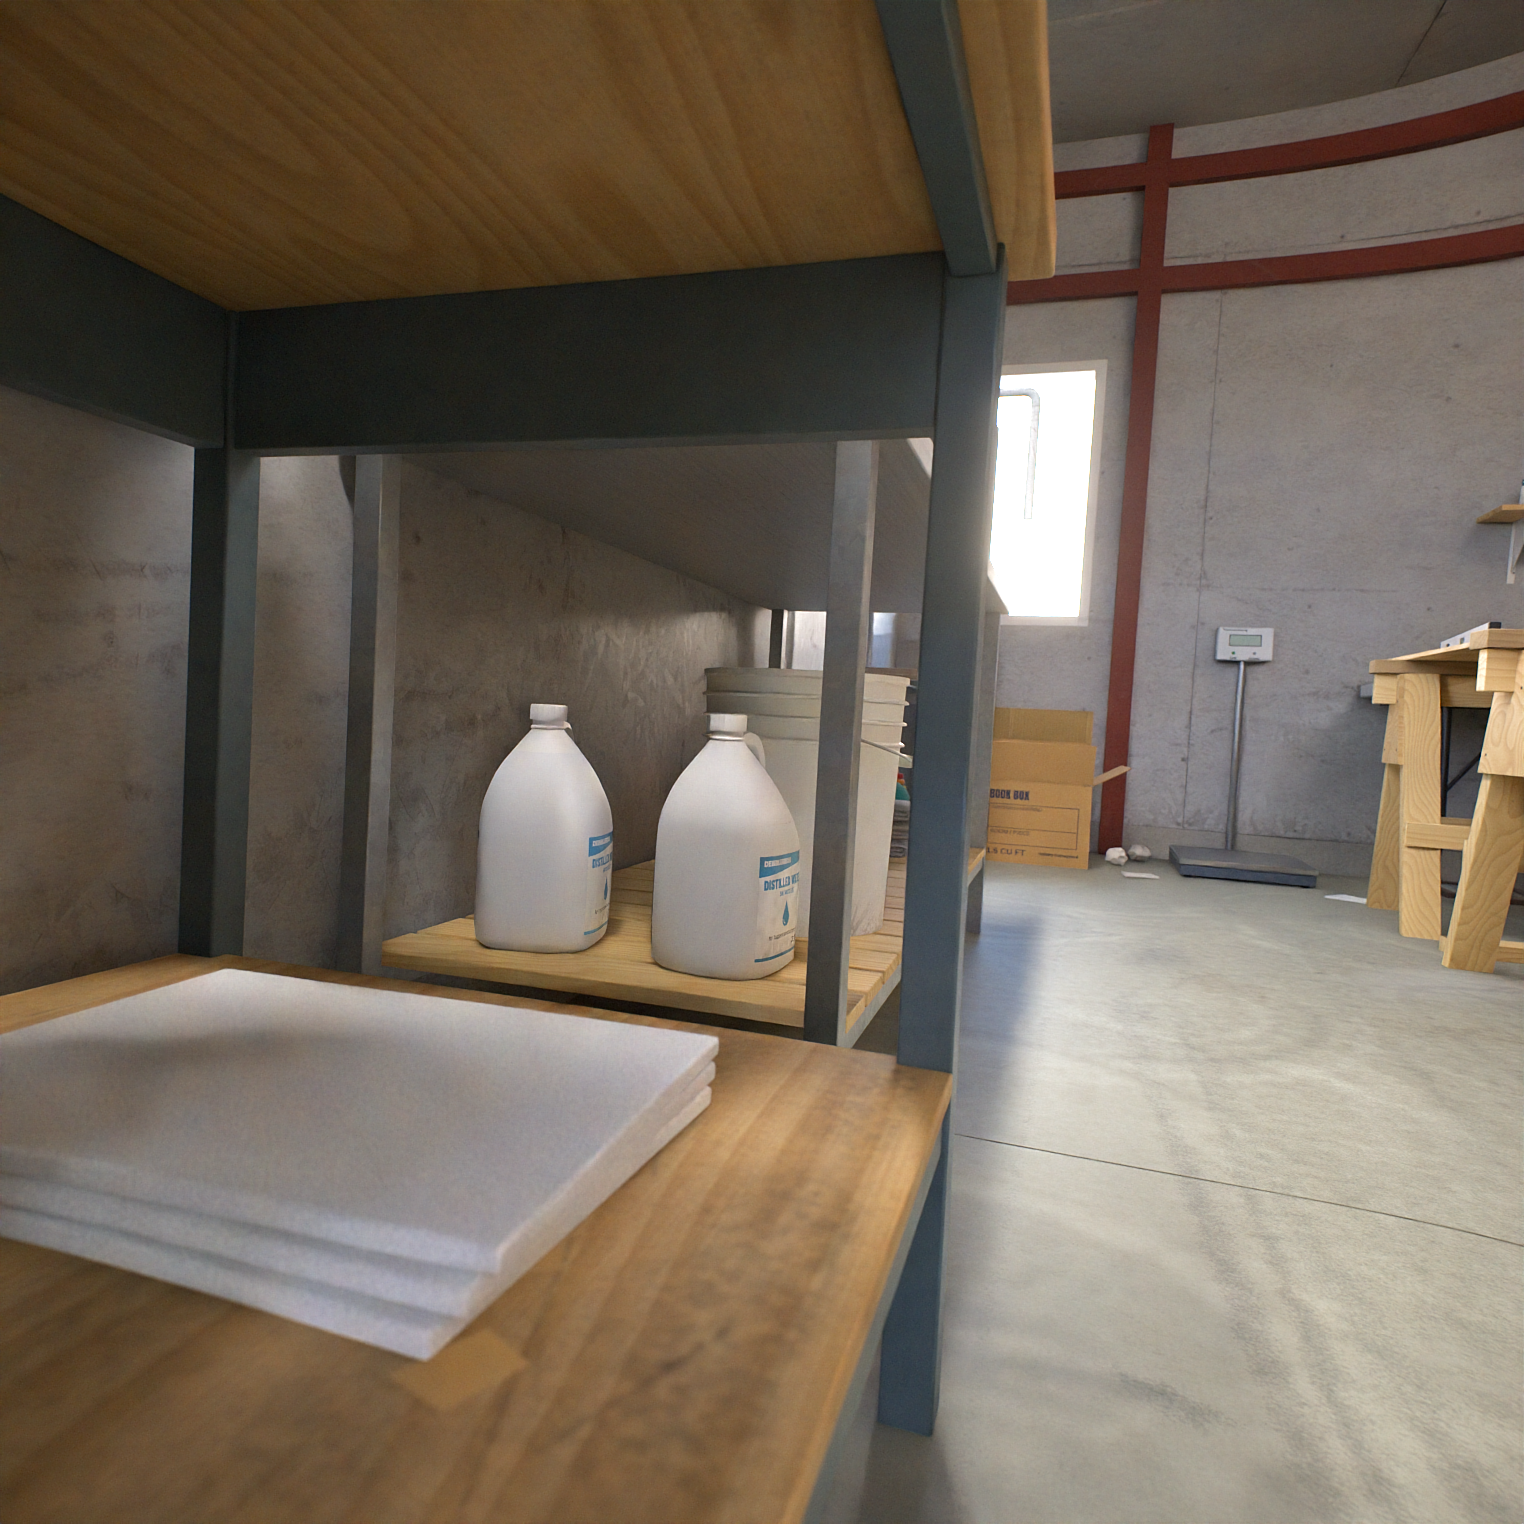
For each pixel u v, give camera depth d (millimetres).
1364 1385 855
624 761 1944
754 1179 555
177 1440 347
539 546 1595
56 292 780
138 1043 610
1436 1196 1215
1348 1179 1241
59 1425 356
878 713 1411
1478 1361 911
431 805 1371
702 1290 447
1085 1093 1480
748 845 1138
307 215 738
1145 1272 998
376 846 1183
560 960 1205
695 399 796
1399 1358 896
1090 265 4423
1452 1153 1346
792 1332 421
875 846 1438
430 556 1337
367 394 890
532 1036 655
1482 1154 1353
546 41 530
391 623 1183
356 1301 405
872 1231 506
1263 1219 1123
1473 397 4004
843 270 758
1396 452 4083
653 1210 515
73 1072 560
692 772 1180
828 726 997
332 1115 520
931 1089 705
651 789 2077
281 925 1129
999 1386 814
